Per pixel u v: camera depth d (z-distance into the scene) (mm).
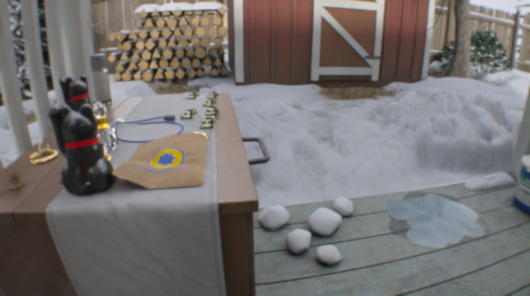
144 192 378
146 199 358
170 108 780
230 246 406
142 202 351
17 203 333
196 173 421
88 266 357
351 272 911
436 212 1204
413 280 861
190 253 375
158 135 585
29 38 586
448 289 809
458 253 958
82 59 845
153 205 350
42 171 424
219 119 691
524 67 6580
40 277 370
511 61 6317
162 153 478
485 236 1036
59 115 344
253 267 429
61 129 341
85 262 354
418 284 843
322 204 1290
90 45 891
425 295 799
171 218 352
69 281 381
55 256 362
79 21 801
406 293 820
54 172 423
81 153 349
